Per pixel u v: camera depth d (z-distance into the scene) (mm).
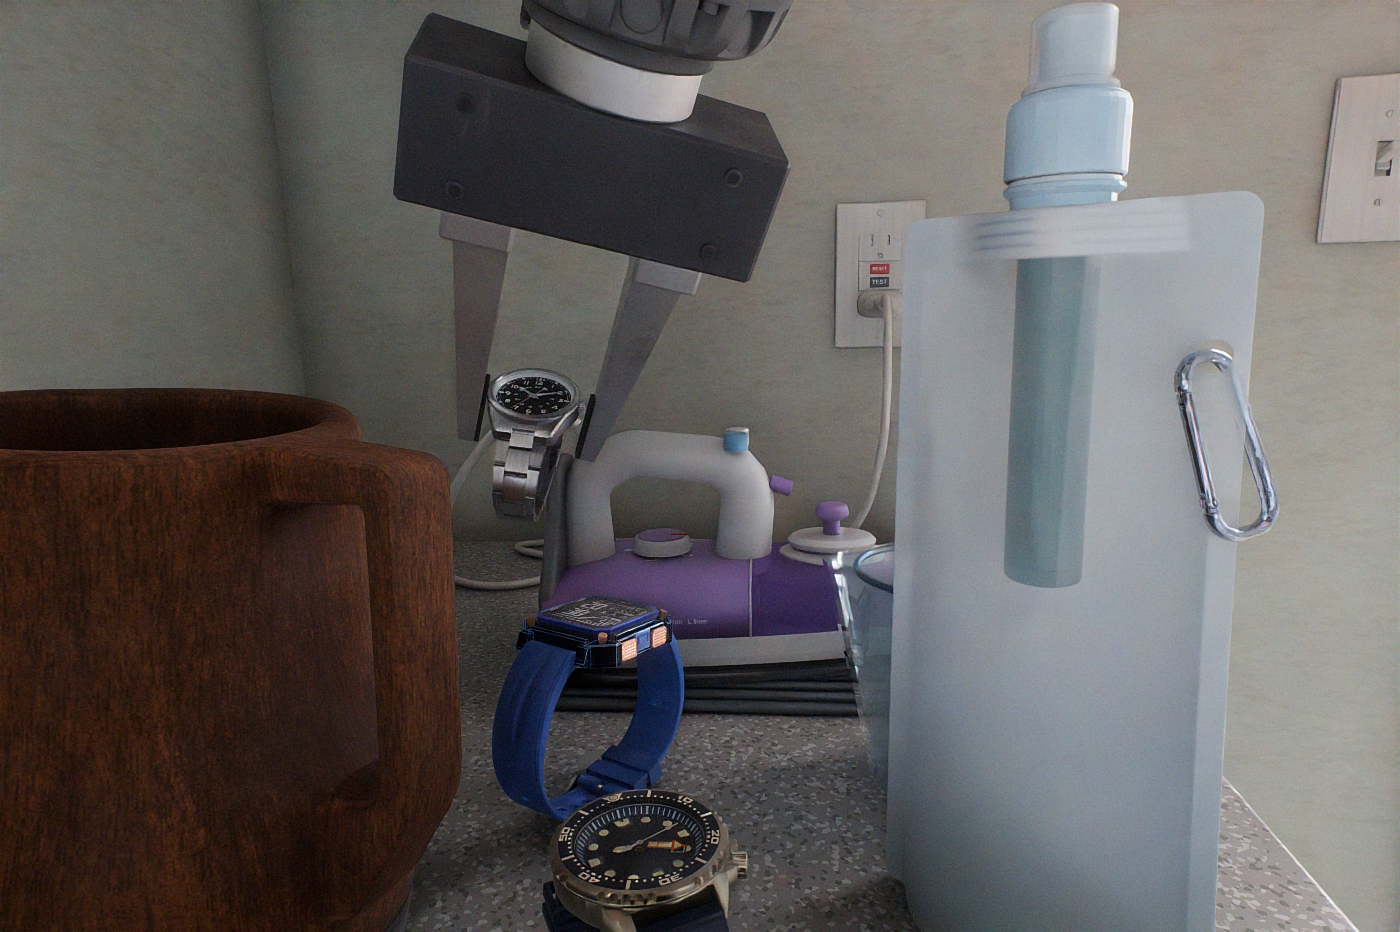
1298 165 655
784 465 741
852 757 394
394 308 757
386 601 204
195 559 207
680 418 744
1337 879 748
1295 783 738
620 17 244
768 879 314
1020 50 663
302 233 755
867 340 709
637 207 296
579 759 397
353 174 740
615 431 753
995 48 664
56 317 531
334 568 237
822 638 459
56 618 198
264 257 724
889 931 288
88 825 201
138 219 594
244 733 216
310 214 751
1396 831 735
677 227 302
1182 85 654
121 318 579
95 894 199
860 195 694
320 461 205
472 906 304
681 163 288
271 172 735
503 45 296
